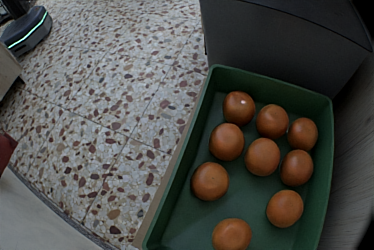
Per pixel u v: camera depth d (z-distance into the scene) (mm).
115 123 1011
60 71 1298
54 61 1374
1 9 2035
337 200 323
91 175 914
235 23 395
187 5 1358
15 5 1345
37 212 630
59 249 456
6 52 1100
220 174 350
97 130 1015
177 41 1185
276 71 456
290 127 376
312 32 298
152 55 1169
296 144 359
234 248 286
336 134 442
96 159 945
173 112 972
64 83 1230
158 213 323
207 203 393
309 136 336
